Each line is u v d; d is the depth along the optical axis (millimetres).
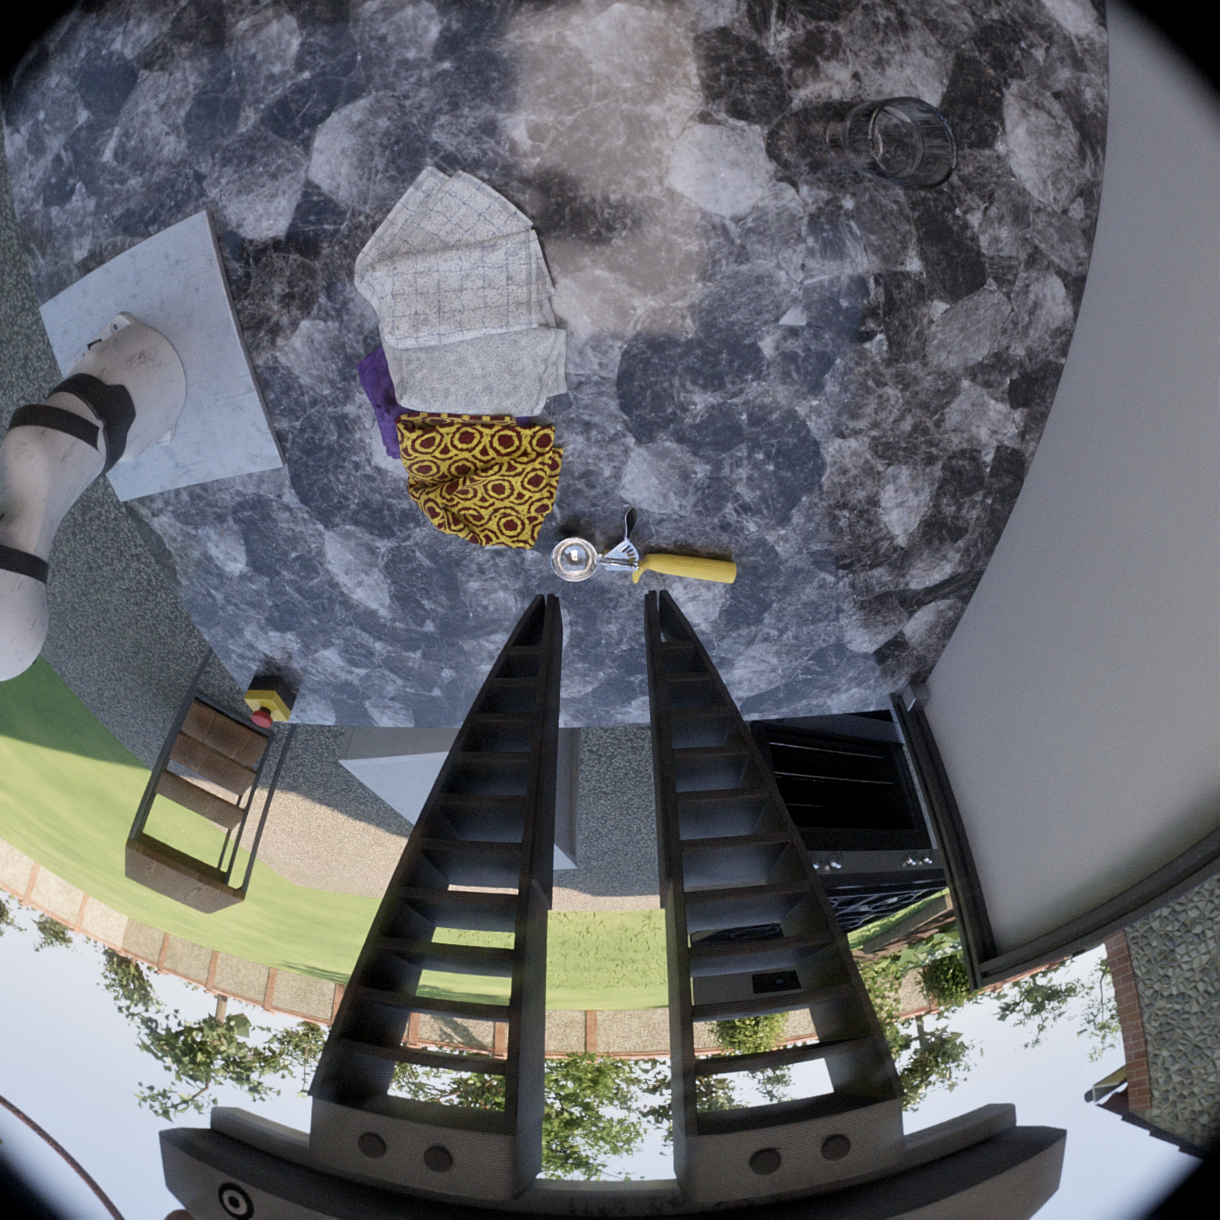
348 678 886
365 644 822
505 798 100
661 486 626
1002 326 447
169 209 337
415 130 336
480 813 103
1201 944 1312
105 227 324
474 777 112
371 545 682
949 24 212
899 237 399
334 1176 51
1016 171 314
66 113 191
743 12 252
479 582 731
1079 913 430
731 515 654
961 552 685
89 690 2355
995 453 566
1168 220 219
